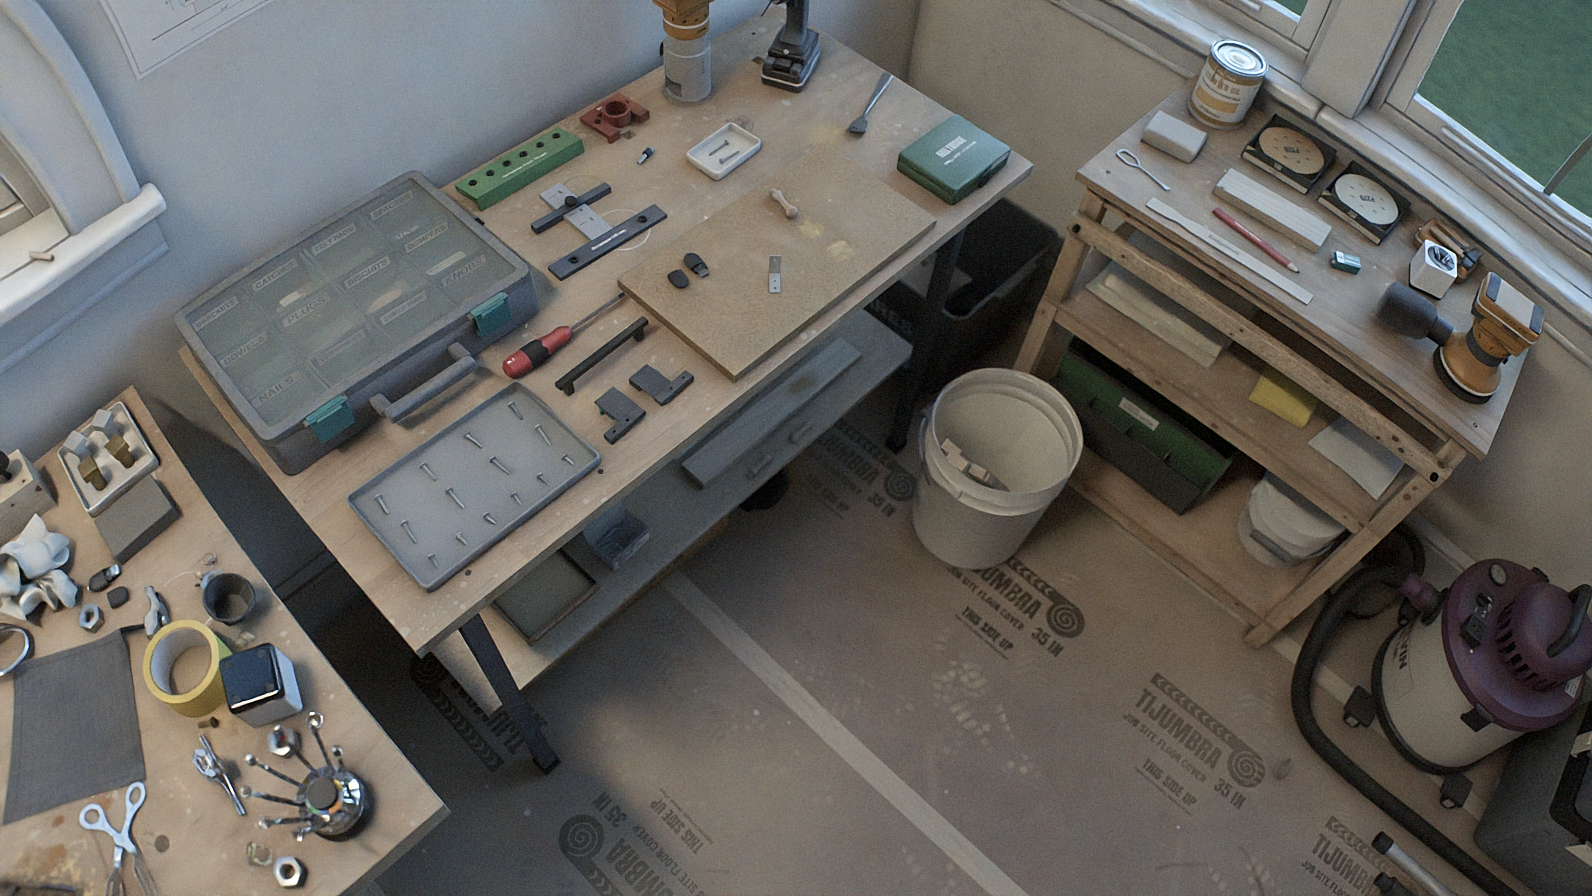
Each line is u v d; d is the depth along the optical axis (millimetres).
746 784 1868
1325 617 1927
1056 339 2545
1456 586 1781
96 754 977
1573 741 1739
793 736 1925
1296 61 1763
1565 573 1837
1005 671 2031
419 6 1288
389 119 1371
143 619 1077
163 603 1092
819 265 1436
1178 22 1791
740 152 1580
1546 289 1514
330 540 1157
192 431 1430
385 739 1033
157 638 1018
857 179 1544
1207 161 1692
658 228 1479
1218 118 1729
